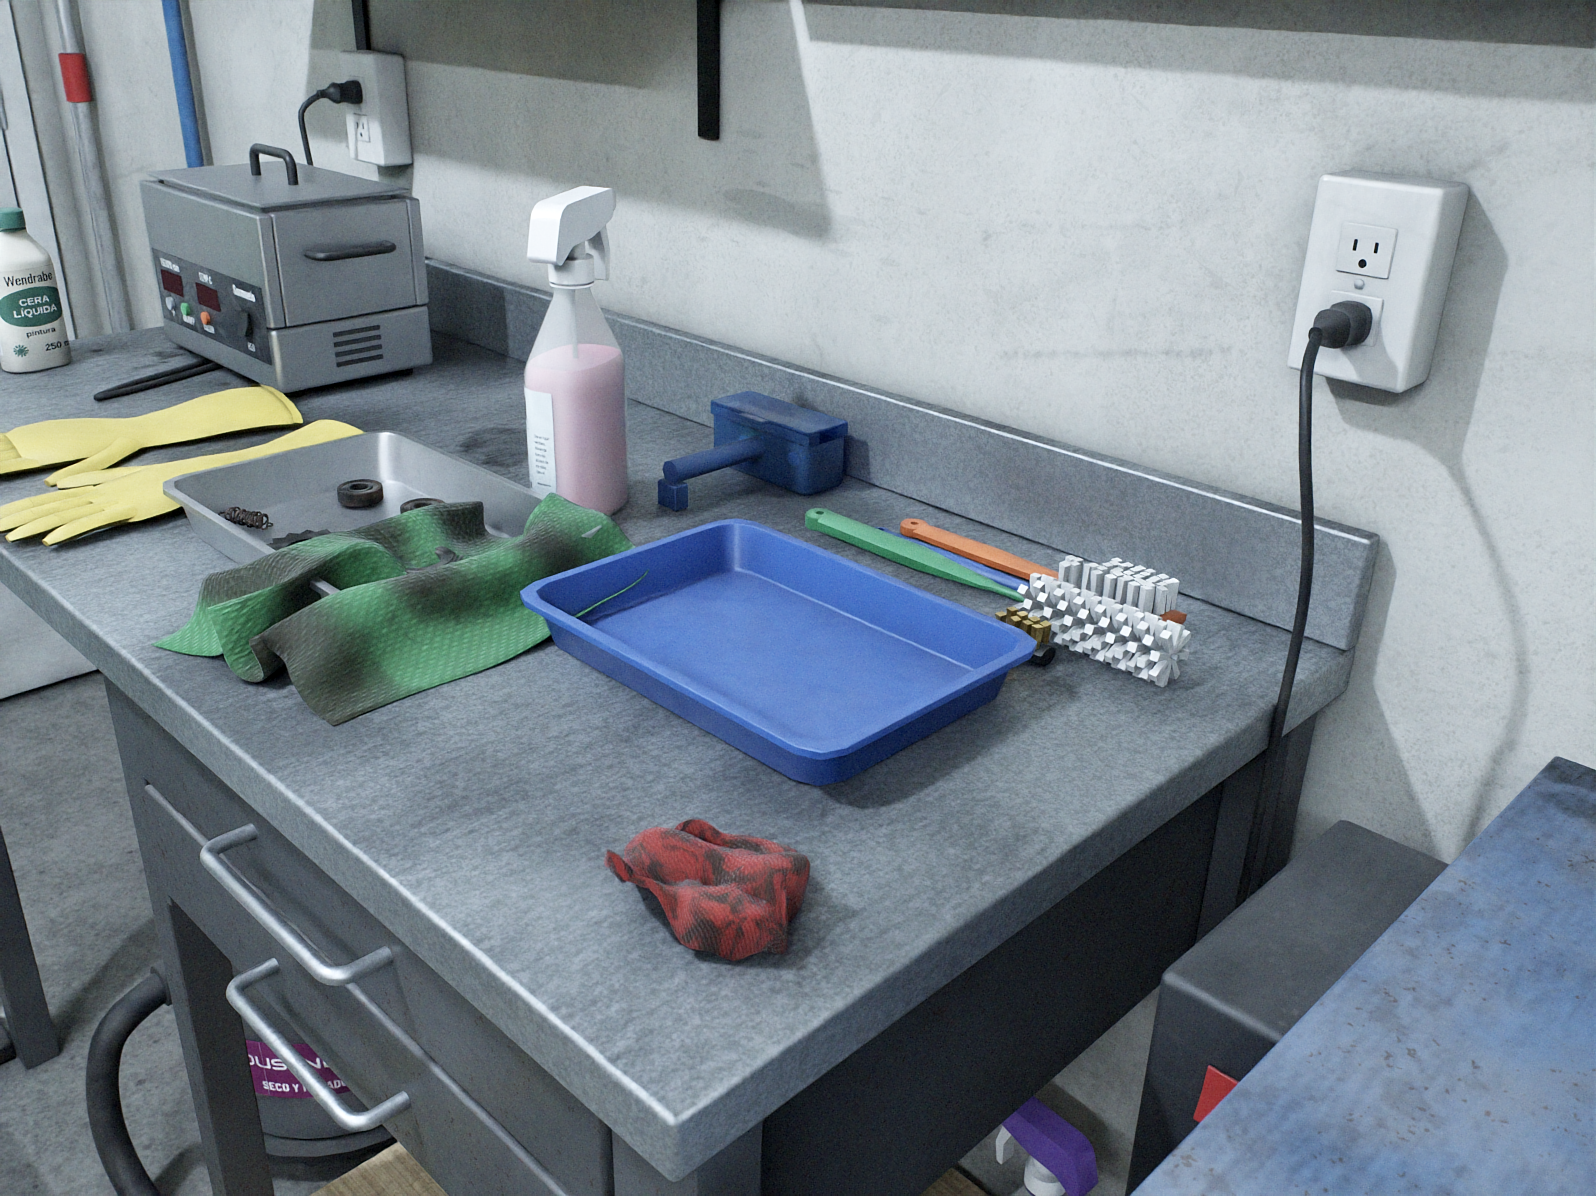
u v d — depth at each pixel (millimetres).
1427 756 908
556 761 763
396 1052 783
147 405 1327
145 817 1026
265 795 751
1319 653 905
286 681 839
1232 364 928
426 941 650
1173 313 948
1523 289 787
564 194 1016
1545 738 850
